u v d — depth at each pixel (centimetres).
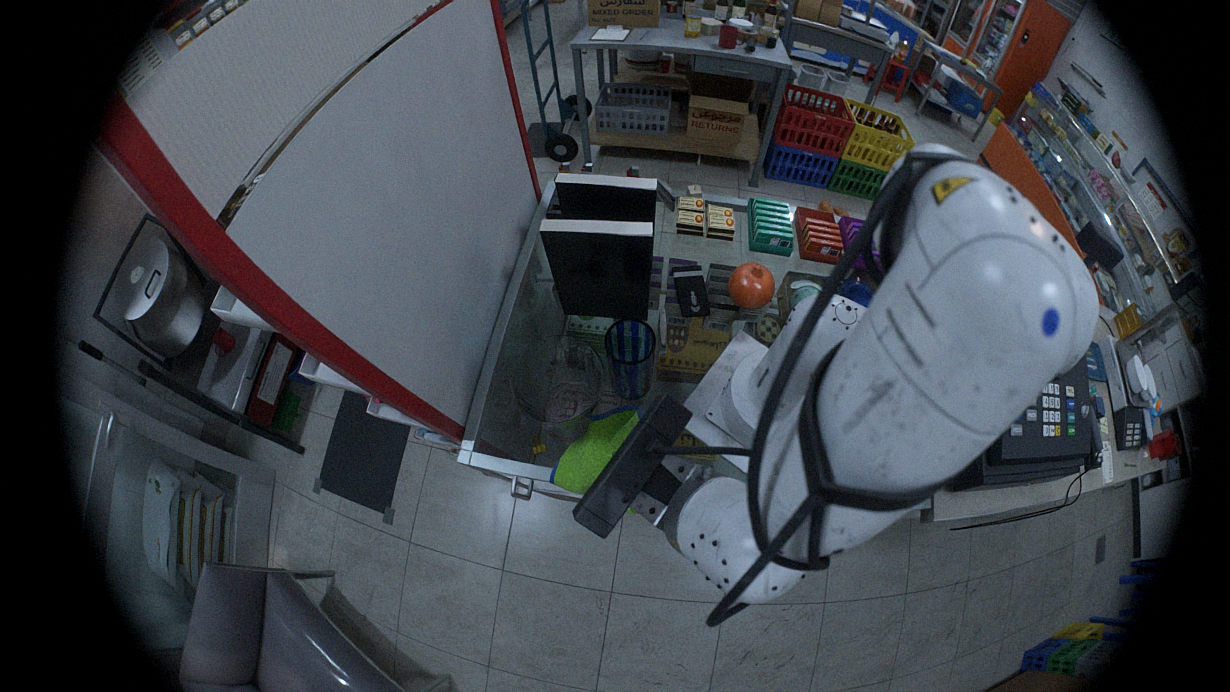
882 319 12.1
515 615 116.7
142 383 62.0
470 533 129.6
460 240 51.7
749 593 21.3
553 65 193.7
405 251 39.5
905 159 14.1
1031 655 75.2
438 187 43.5
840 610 113.9
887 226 15.3
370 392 38.1
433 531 129.2
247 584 66.3
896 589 114.9
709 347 99.5
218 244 15.5
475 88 45.7
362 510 130.8
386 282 37.0
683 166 213.4
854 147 176.5
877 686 95.7
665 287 175.8
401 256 38.9
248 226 18.2
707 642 112.3
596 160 216.2
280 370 126.6
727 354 61.3
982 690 79.0
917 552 120.6
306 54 19.2
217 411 106.8
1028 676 63.9
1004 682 75.9
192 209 12.3
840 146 178.1
